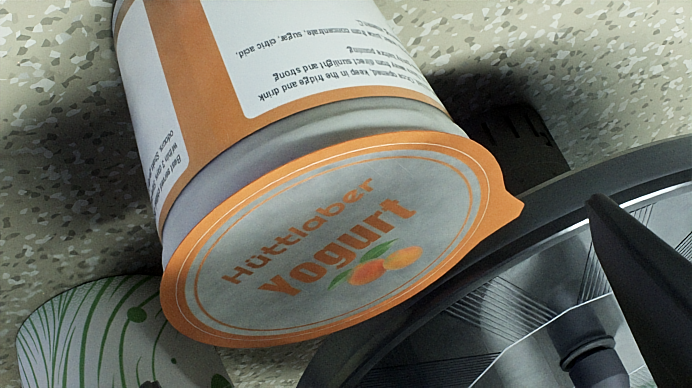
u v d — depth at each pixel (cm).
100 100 28.2
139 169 30.9
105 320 33.4
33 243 31.7
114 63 27.3
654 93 37.3
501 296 27.6
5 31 25.2
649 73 36.2
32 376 33.6
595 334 31.8
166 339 33.5
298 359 43.3
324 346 28.7
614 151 39.4
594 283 29.0
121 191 31.3
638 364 35.2
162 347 33.2
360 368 27.7
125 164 30.5
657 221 27.5
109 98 28.2
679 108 38.7
